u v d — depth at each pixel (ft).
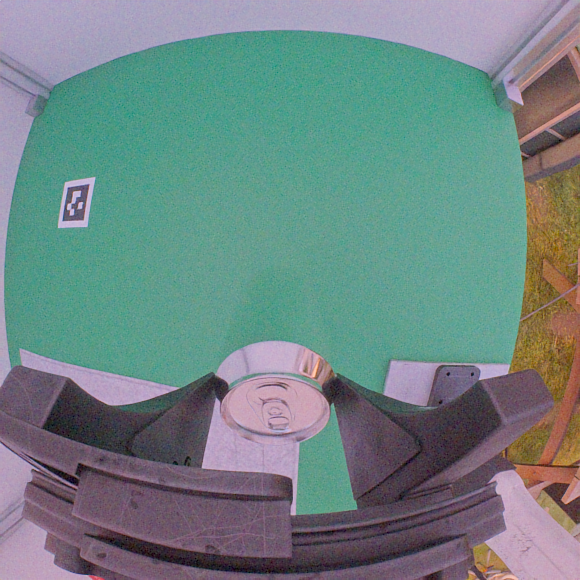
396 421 0.233
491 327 0.995
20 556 0.570
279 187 1.035
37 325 1.207
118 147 1.081
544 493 2.264
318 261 1.043
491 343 0.999
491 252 0.972
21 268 1.196
